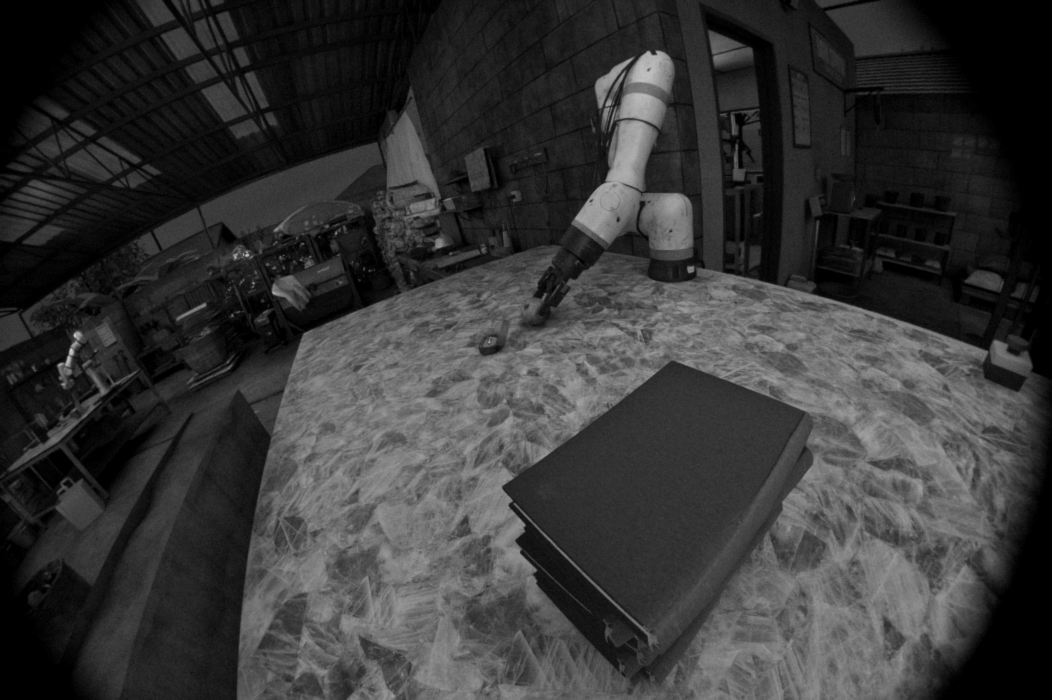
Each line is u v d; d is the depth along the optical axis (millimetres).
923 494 206
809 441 334
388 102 4780
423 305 1213
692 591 124
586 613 199
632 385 535
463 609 281
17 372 1931
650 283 920
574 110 1590
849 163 2391
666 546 148
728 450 187
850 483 264
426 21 3251
